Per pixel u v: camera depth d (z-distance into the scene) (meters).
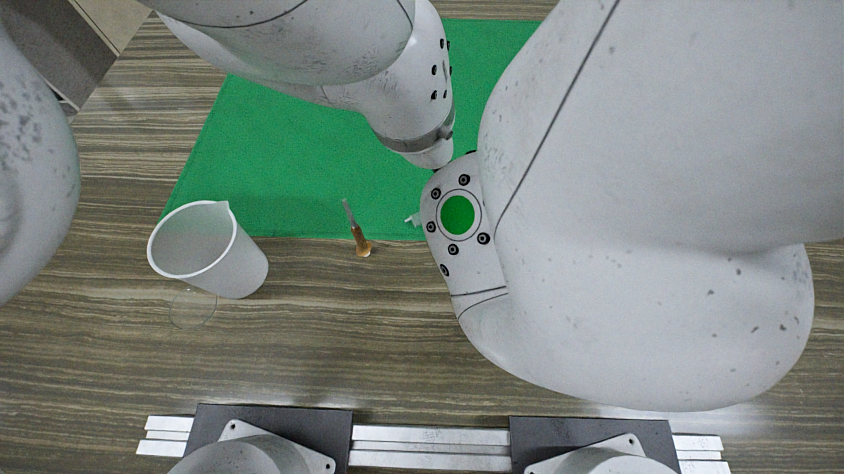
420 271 0.500
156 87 0.691
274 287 0.489
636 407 0.094
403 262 0.507
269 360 0.442
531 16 0.803
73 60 1.303
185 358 0.444
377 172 0.585
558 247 0.088
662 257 0.074
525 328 0.106
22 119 0.059
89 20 1.052
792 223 0.052
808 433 0.400
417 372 0.435
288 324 0.464
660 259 0.075
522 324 0.107
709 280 0.072
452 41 0.756
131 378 0.432
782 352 0.074
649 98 0.052
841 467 0.383
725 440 0.398
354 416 0.412
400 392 0.424
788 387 0.424
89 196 0.565
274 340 0.454
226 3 0.096
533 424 0.367
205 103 0.668
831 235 0.054
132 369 0.437
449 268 0.189
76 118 0.651
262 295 0.484
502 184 0.101
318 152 0.606
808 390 0.422
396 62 0.205
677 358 0.076
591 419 0.369
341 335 0.457
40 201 0.065
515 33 0.770
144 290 0.487
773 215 0.052
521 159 0.089
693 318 0.073
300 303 0.478
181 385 0.428
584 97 0.064
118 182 0.578
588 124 0.065
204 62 0.727
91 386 0.427
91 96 0.680
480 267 0.175
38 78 0.064
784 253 0.074
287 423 0.368
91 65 1.377
